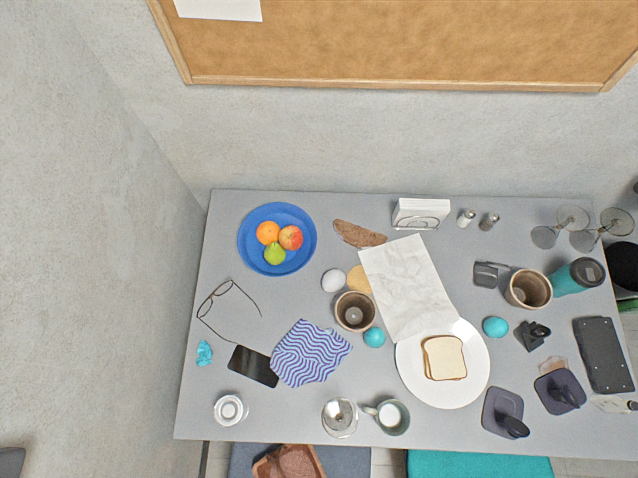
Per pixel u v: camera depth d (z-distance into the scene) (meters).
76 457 0.785
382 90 0.863
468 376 1.066
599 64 0.759
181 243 1.290
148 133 1.038
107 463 0.898
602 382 1.034
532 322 1.061
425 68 0.780
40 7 0.655
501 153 1.075
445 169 1.162
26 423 0.652
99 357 0.848
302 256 1.171
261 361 1.082
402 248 1.207
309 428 1.030
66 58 0.718
